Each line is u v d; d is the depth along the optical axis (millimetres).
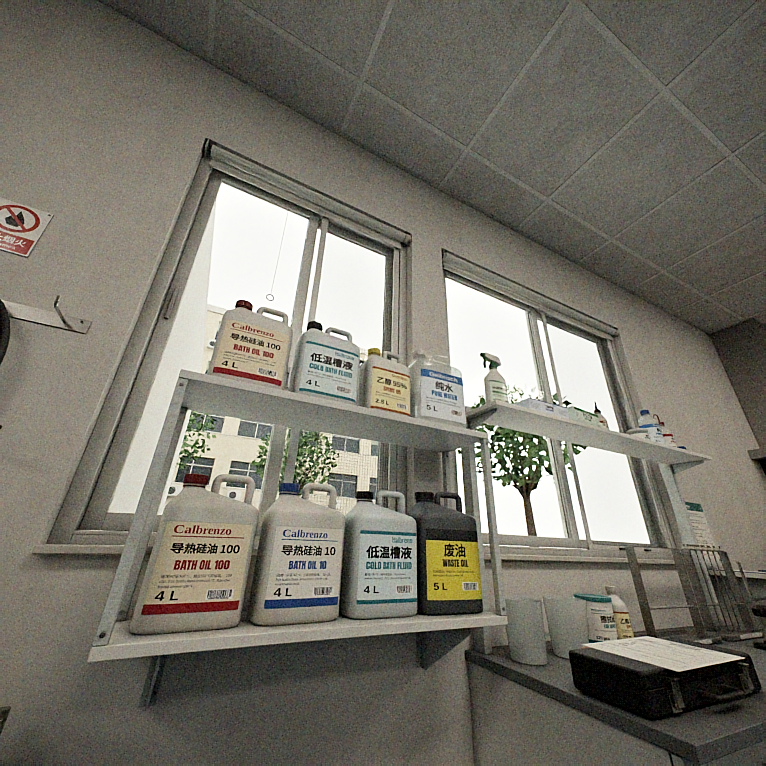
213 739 760
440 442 1157
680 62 1466
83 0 1322
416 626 789
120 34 1344
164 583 652
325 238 1516
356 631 729
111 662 732
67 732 674
